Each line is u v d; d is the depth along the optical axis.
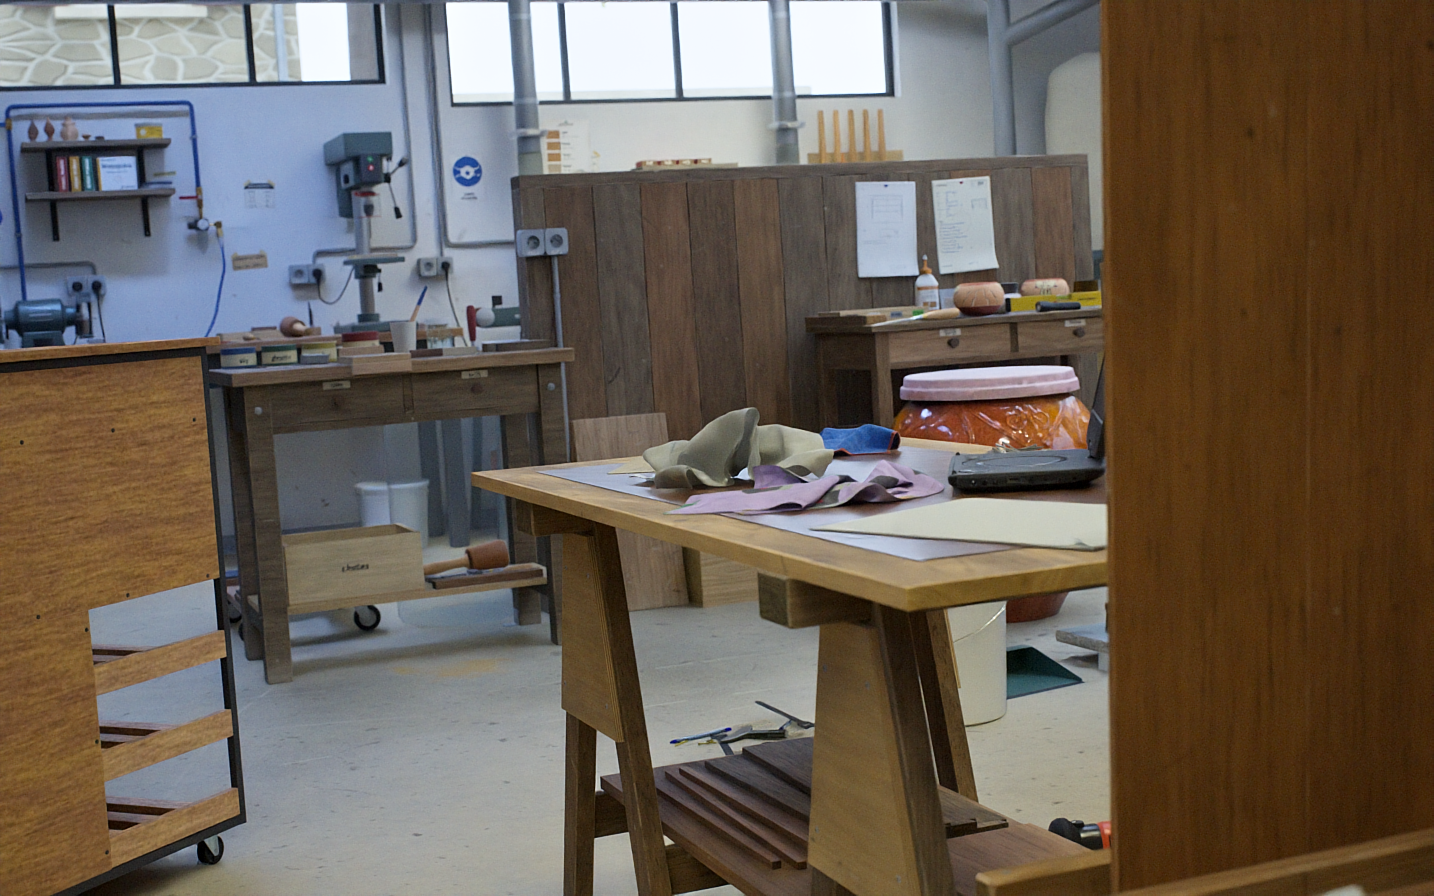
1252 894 1.290
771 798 2.386
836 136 8.279
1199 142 1.236
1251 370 1.272
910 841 1.570
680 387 5.641
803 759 2.518
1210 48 1.231
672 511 1.949
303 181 7.496
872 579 1.438
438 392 4.882
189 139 7.325
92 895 3.074
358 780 3.719
